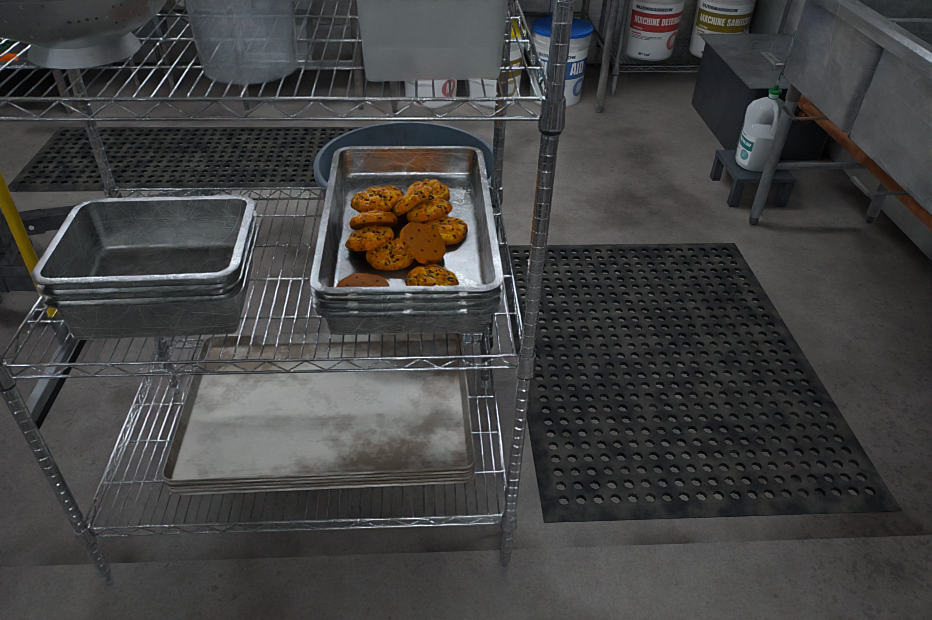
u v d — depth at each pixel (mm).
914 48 1774
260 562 1644
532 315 1167
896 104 1899
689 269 2573
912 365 2214
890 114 1923
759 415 2033
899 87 1886
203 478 1494
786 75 2464
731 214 2891
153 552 1658
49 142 3235
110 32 951
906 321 2381
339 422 1653
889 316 2400
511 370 2157
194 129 3362
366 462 1565
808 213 2910
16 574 1608
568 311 2379
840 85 2149
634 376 2133
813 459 1902
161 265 1337
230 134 3340
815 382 2134
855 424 2017
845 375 2172
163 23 3521
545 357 2189
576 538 1712
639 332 2290
